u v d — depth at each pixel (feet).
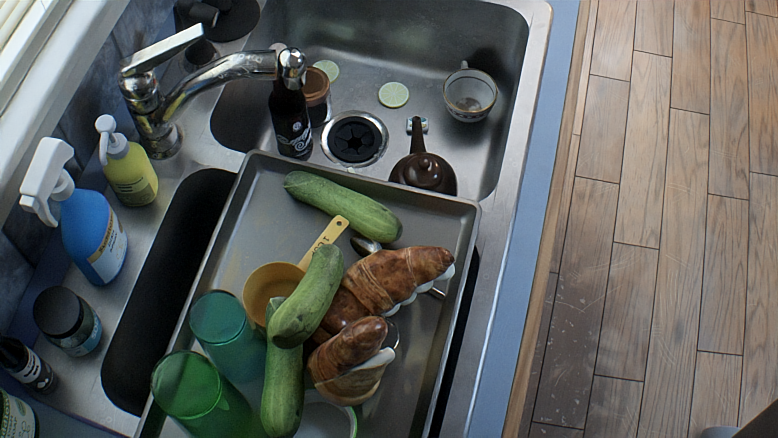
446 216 3.282
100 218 2.795
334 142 4.231
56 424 2.493
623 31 8.099
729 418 5.349
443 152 4.231
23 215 2.817
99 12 3.041
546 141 3.592
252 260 3.081
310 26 4.558
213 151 3.433
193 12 3.458
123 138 3.013
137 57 3.021
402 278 2.831
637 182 6.876
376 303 2.777
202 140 3.468
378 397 2.721
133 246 3.072
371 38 4.535
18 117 2.644
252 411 2.637
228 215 3.150
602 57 7.849
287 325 2.463
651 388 5.552
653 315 5.994
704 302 6.071
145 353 3.079
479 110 4.188
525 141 3.572
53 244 3.040
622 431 5.305
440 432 2.643
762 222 6.603
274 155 3.351
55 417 2.512
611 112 7.394
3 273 2.685
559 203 3.373
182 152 3.415
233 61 3.053
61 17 2.997
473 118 4.235
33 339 2.726
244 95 3.957
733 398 5.468
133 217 3.166
